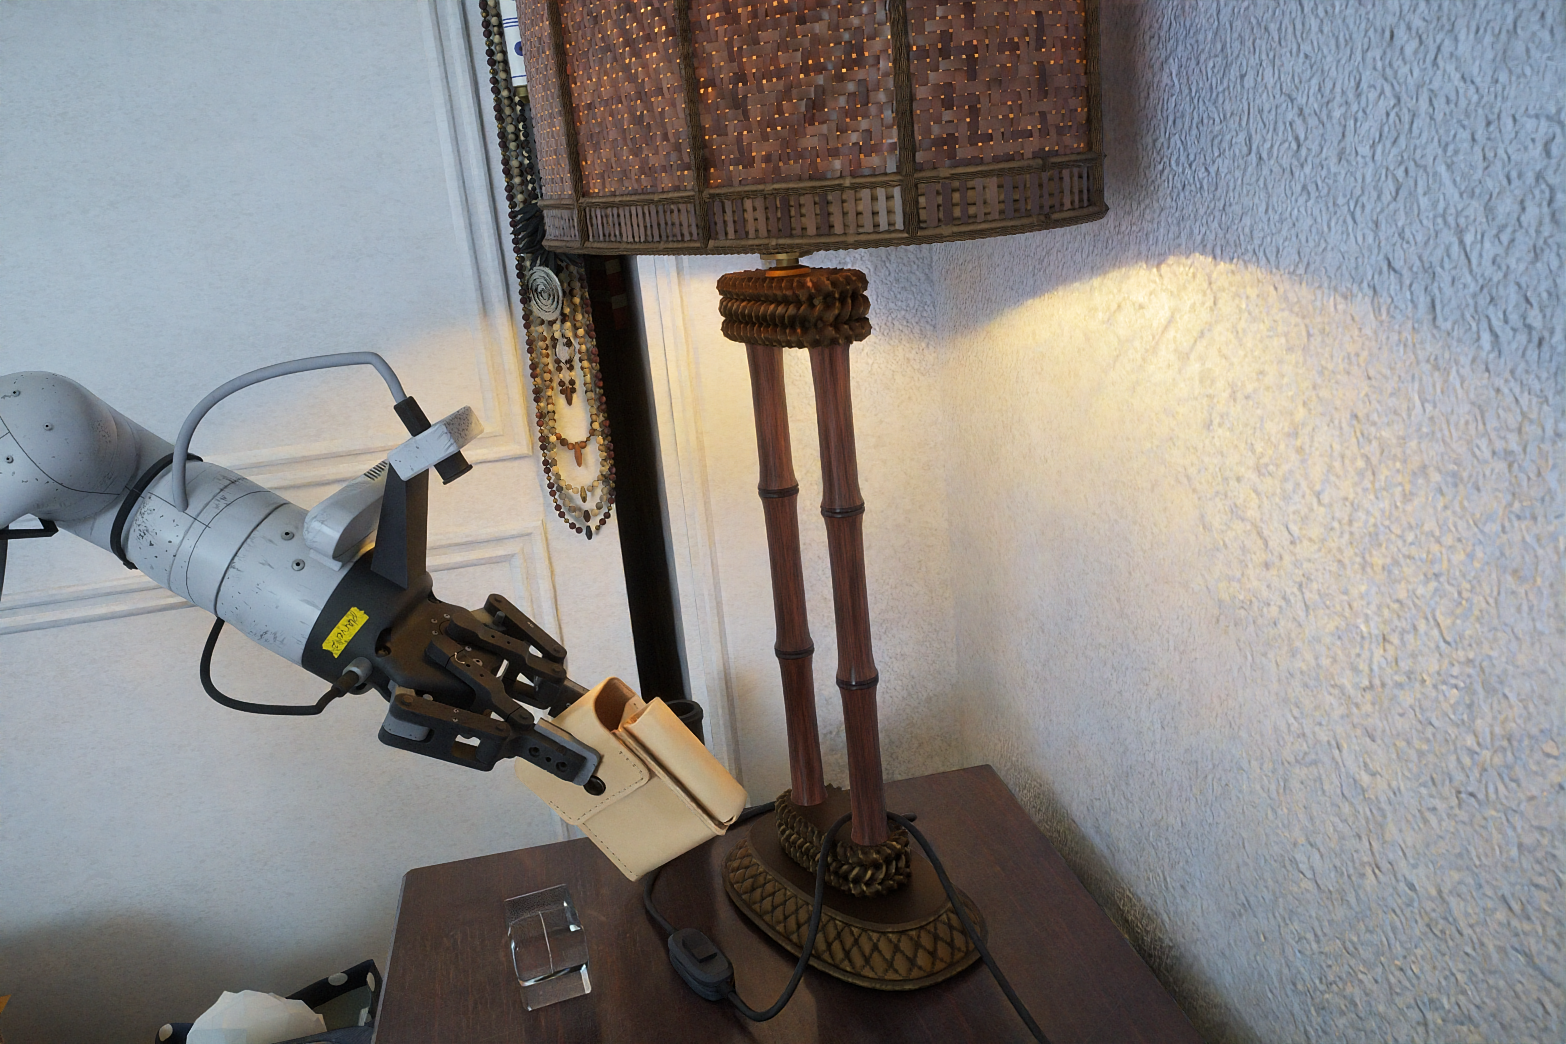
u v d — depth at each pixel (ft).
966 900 2.728
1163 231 2.295
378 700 3.812
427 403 3.617
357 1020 3.650
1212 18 2.035
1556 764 1.525
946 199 1.810
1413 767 1.799
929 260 3.691
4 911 3.757
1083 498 2.837
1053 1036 2.371
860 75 1.790
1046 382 2.955
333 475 3.593
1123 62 2.354
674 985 2.627
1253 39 1.931
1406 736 1.804
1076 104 1.883
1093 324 2.651
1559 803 1.529
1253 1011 2.387
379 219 3.468
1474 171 1.518
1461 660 1.666
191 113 3.314
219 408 3.513
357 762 3.848
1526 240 1.453
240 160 3.364
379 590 2.093
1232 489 2.185
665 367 3.616
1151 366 2.418
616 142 2.207
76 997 3.867
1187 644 2.436
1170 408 2.366
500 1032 2.536
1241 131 1.999
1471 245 1.540
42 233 3.319
